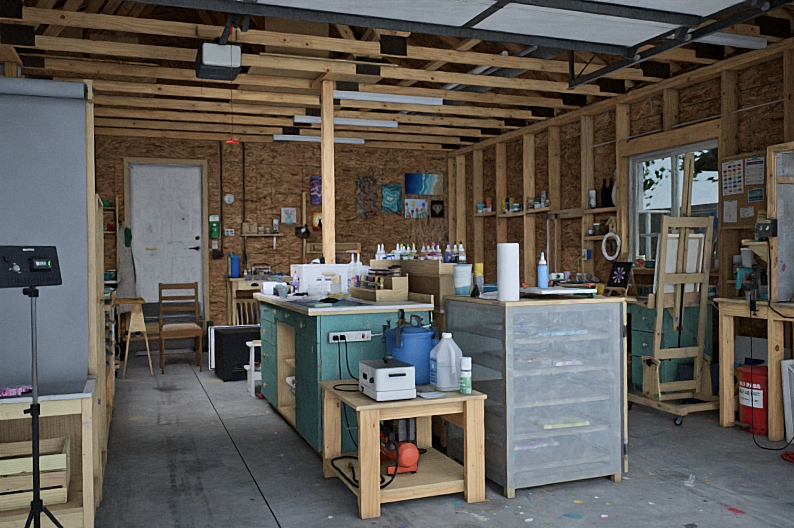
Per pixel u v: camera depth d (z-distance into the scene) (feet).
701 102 19.606
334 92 21.028
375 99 21.509
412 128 28.462
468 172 33.116
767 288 15.213
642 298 18.745
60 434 10.661
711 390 16.391
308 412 12.922
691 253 16.409
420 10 12.063
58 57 18.329
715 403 15.602
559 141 25.992
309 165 31.741
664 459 12.709
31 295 8.116
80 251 10.440
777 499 10.590
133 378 21.976
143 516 10.186
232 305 28.739
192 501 10.791
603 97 23.606
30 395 8.951
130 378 21.982
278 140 30.563
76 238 10.419
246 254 30.609
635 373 18.964
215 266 30.297
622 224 22.129
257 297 17.058
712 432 14.578
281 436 14.649
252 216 30.848
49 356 10.255
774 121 17.355
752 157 17.379
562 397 11.337
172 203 30.020
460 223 33.332
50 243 10.297
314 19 12.063
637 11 12.014
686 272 16.444
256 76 20.269
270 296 16.060
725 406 15.012
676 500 10.596
